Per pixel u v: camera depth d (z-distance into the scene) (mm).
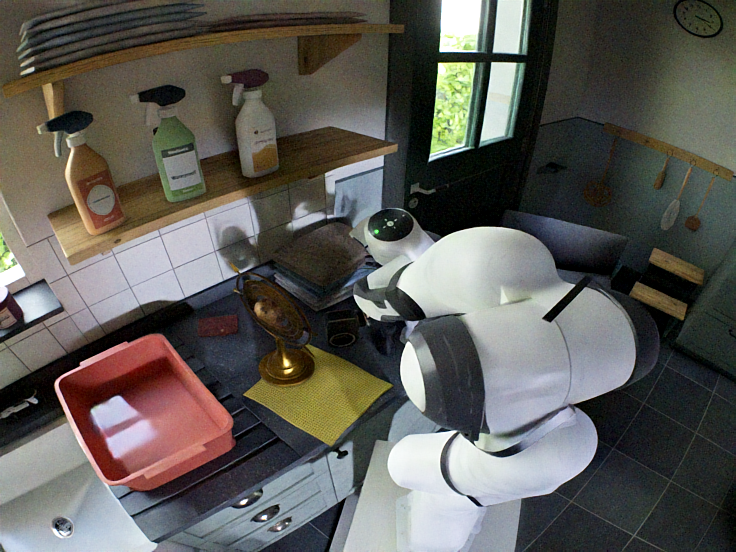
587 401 1933
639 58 1799
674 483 1454
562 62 1835
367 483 823
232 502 758
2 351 805
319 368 1054
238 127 759
